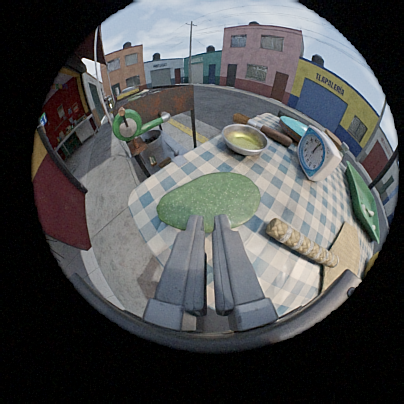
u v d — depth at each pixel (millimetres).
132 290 256
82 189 653
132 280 335
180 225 110
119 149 1376
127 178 1018
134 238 616
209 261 91
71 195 385
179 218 115
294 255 86
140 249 567
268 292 55
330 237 86
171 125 1867
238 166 189
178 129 1757
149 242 96
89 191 767
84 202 624
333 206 127
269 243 104
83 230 362
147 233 103
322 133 135
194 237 51
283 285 58
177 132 1688
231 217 121
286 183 168
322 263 53
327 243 80
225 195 140
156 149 1050
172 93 449
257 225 121
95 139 1710
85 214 540
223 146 224
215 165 187
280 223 98
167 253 91
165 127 1817
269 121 356
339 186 163
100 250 384
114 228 611
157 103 425
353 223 79
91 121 1614
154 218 118
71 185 436
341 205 124
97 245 400
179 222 112
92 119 1623
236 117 287
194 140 818
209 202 132
